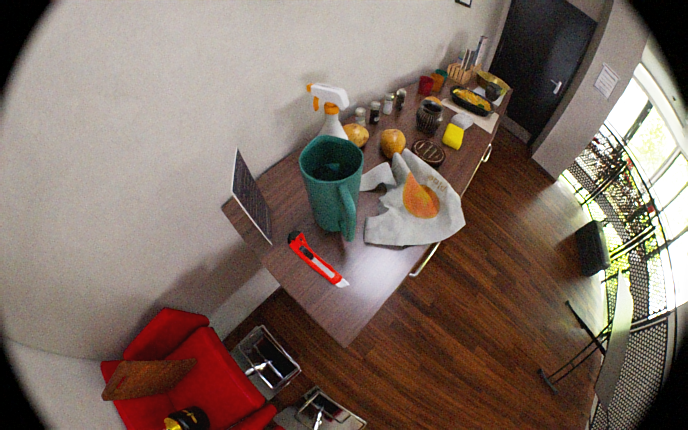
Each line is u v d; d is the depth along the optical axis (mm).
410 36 591
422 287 1254
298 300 392
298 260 433
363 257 435
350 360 1048
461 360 994
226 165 446
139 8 84
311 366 1028
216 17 198
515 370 880
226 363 515
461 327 1104
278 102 444
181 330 500
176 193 371
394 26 501
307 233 464
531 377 814
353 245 449
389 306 1204
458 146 584
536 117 1681
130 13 79
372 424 830
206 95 298
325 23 356
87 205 186
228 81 313
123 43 107
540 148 1656
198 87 274
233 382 474
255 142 473
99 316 264
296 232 454
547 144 1544
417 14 512
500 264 1296
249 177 367
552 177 1697
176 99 254
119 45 103
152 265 397
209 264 596
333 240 455
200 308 678
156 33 142
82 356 189
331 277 410
